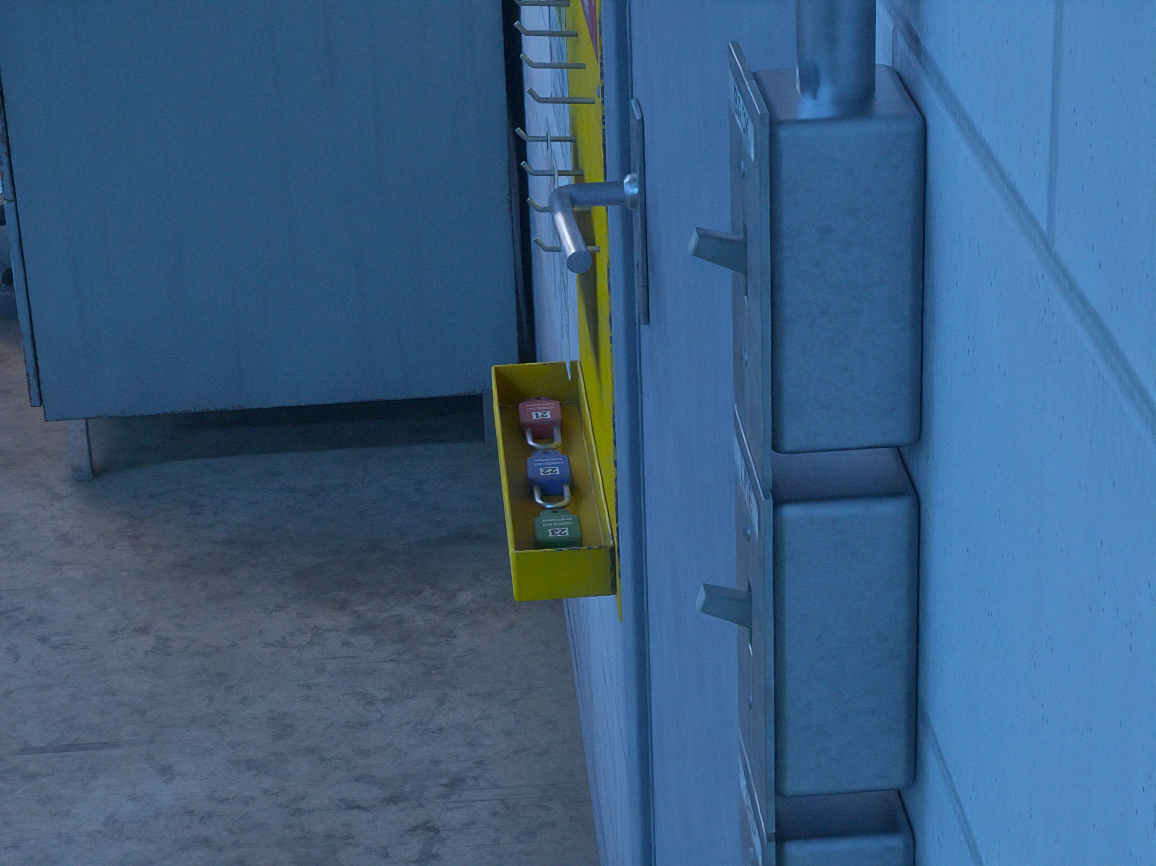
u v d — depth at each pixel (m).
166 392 3.842
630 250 1.982
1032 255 0.659
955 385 0.767
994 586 0.730
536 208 2.233
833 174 0.786
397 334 3.831
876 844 0.881
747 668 0.891
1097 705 0.622
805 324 0.805
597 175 2.130
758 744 0.873
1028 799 0.704
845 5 0.784
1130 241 0.567
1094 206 0.595
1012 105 0.671
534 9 3.242
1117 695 0.602
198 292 3.785
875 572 0.840
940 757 0.829
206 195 3.728
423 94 3.692
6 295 4.447
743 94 0.803
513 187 4.395
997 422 0.713
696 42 1.470
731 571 1.462
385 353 3.842
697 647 1.694
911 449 0.845
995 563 0.727
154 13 3.621
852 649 0.851
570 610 3.300
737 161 0.829
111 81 3.654
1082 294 0.611
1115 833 0.612
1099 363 0.600
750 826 0.908
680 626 1.809
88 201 3.720
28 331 3.792
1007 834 0.734
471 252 3.790
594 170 2.163
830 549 0.836
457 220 3.769
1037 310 0.658
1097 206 0.593
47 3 3.605
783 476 0.847
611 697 2.552
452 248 3.785
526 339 4.239
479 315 3.829
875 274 0.800
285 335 3.820
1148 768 0.579
